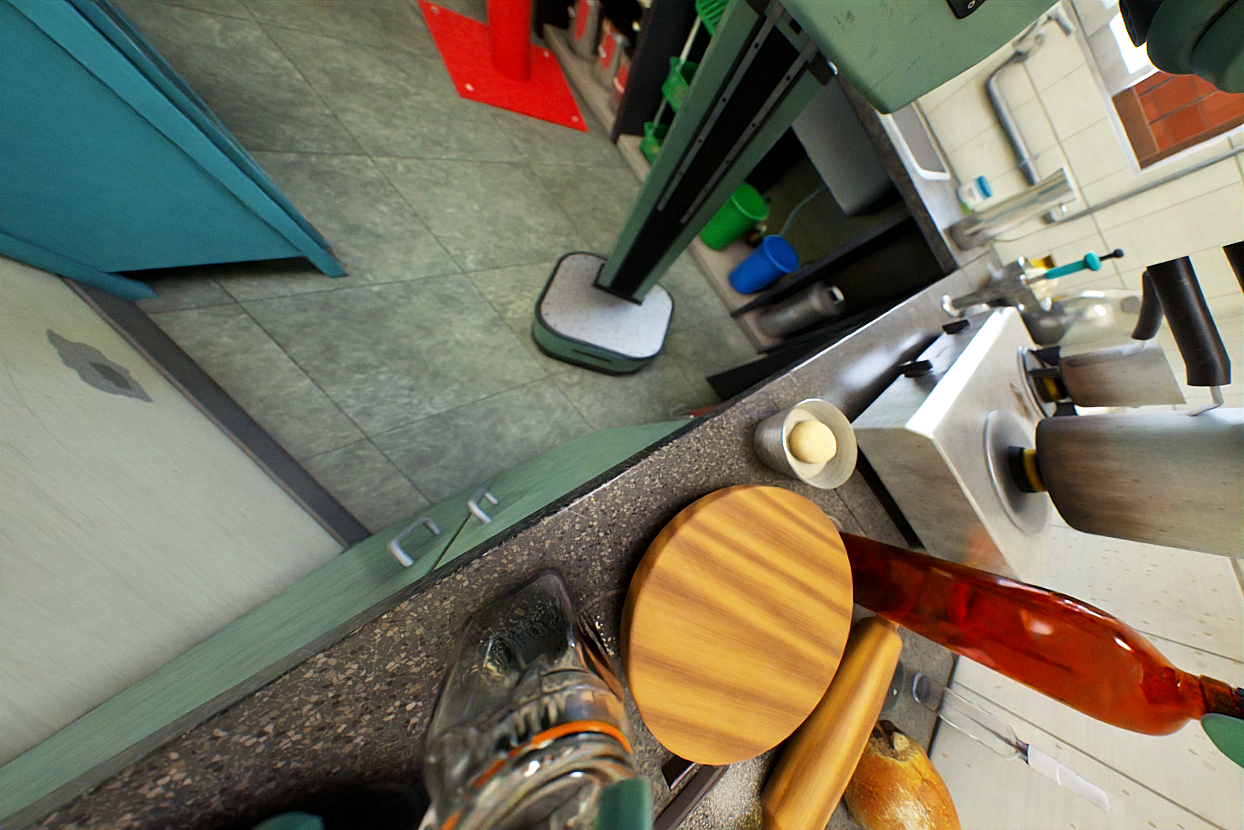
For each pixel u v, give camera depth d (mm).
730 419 280
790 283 1174
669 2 935
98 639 284
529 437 931
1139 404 406
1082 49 777
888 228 864
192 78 738
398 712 140
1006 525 299
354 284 804
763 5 306
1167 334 864
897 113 952
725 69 361
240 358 676
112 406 447
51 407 384
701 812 194
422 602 152
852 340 424
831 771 206
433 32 1055
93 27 326
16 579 271
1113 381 403
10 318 419
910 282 1285
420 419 810
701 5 896
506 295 991
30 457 335
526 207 1095
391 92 955
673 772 182
